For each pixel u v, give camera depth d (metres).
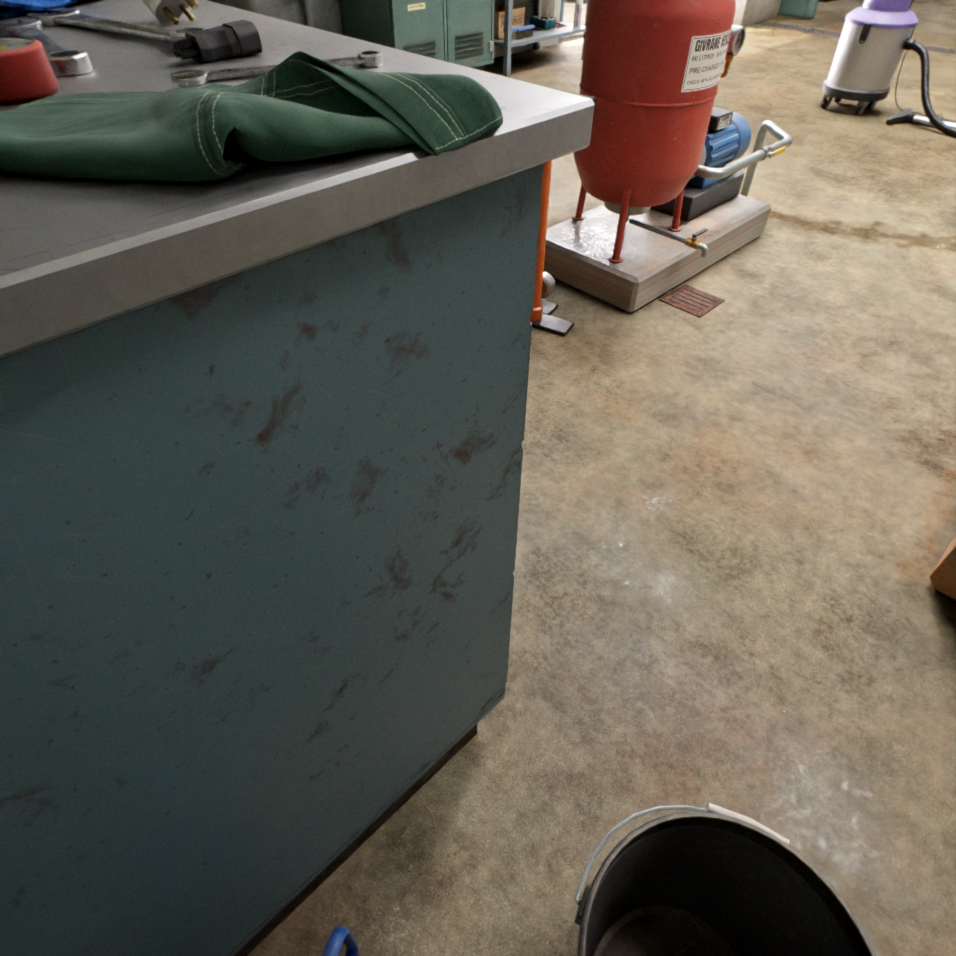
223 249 0.288
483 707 0.939
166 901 0.578
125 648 0.388
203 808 0.542
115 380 0.299
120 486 0.329
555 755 0.994
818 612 1.184
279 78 0.383
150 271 0.270
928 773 0.977
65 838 0.438
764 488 1.417
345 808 0.764
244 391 0.353
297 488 0.423
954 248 2.295
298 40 0.538
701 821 0.700
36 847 0.422
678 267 2.003
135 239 0.261
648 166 1.750
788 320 1.932
